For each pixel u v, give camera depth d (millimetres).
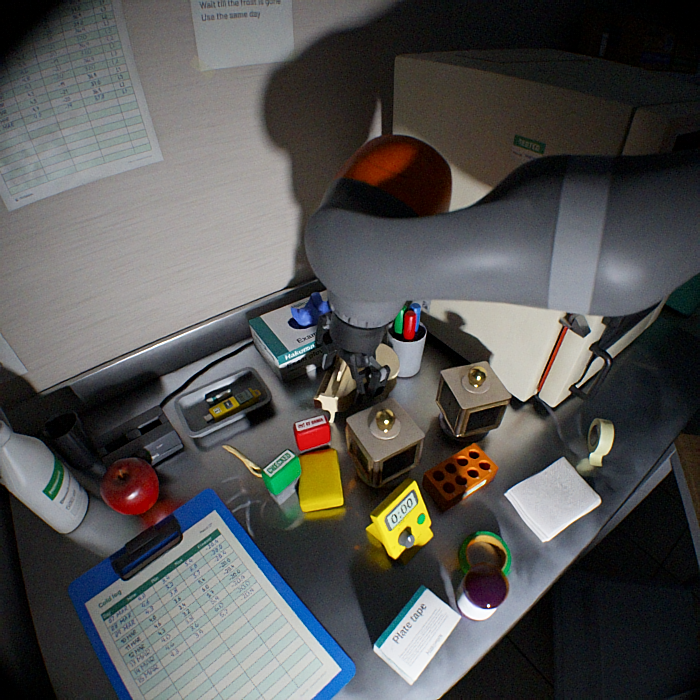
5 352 564
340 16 586
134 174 551
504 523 550
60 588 481
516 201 310
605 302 312
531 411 688
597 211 283
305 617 467
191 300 724
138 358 705
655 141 361
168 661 427
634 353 788
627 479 591
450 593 487
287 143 664
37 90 418
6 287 523
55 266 552
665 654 915
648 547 1365
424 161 379
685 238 271
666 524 1422
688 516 636
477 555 520
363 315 475
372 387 571
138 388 734
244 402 685
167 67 496
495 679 1107
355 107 698
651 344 807
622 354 786
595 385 604
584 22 817
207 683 413
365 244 352
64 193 508
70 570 499
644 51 763
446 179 393
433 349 801
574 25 884
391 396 715
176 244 649
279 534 543
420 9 652
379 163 376
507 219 313
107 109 480
